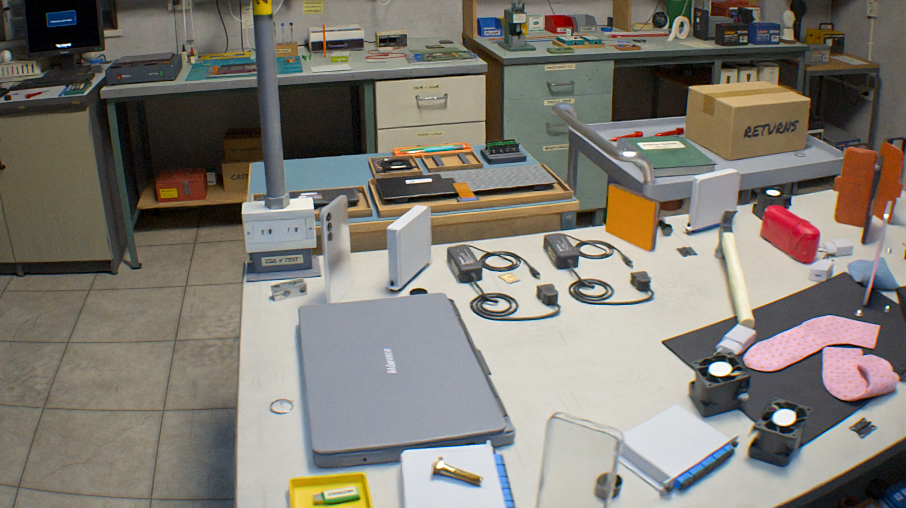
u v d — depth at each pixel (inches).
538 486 28.46
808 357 34.42
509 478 29.15
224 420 76.49
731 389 31.04
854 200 49.64
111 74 105.27
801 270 44.58
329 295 44.14
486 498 26.88
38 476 63.03
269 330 41.95
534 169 59.29
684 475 26.86
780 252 47.57
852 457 25.54
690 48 116.52
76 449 68.83
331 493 28.02
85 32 115.10
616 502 26.80
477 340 40.39
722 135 62.88
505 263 49.47
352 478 29.14
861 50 138.66
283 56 120.86
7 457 64.97
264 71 45.44
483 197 55.61
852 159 49.24
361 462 30.28
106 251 108.16
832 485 24.75
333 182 60.07
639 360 37.15
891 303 37.70
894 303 37.60
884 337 34.29
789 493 24.68
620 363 37.08
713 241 50.45
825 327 36.45
